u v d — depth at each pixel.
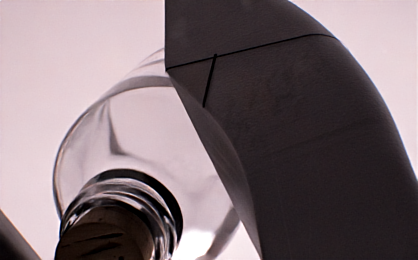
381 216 0.088
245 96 0.109
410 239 0.085
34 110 0.523
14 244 0.144
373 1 0.446
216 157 0.128
